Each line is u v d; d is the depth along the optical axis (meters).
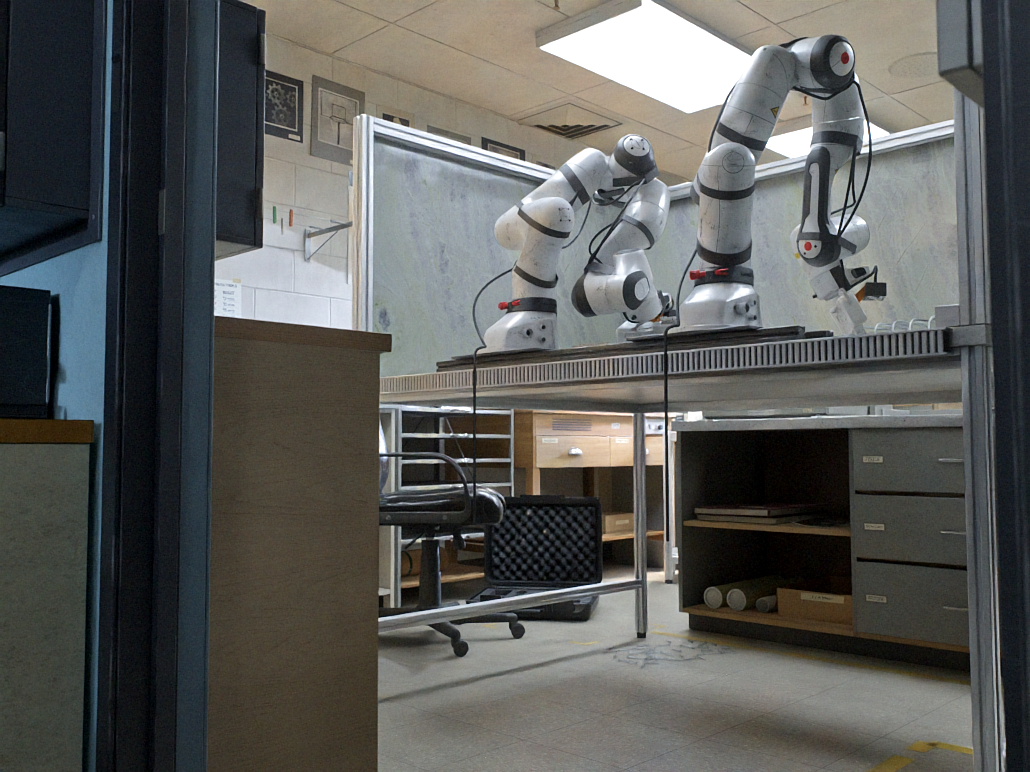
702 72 4.662
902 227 2.920
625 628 3.705
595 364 2.032
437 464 5.001
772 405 3.164
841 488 3.882
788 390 2.719
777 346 1.722
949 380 2.325
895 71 4.828
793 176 3.191
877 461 3.127
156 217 1.295
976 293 1.509
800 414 3.440
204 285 1.341
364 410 1.616
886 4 4.122
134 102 1.280
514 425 4.701
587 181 2.451
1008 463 0.627
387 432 4.071
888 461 3.104
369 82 4.815
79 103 1.340
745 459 4.025
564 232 2.321
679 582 3.667
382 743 2.272
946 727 2.388
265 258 4.343
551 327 2.341
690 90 4.897
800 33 4.409
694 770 2.076
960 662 2.988
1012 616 0.622
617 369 1.986
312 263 4.523
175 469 1.282
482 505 3.298
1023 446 0.487
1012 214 0.504
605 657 3.194
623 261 2.346
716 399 3.222
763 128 1.975
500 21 4.276
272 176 4.388
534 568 4.319
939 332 1.518
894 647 3.133
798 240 2.145
